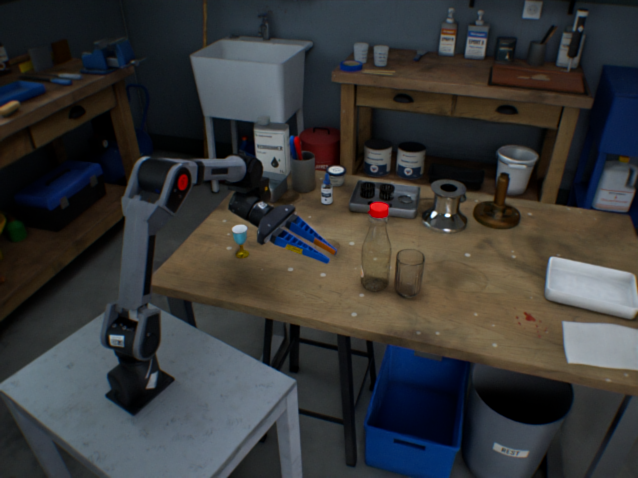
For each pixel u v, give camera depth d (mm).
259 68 2673
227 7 3056
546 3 2573
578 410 1916
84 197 2570
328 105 3216
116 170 3058
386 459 1678
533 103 2384
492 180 2890
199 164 950
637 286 1263
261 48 3009
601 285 1261
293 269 1313
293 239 1136
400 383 2015
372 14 2845
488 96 2371
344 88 2597
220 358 1031
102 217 2550
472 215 1531
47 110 2029
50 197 2357
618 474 1702
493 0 2636
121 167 3076
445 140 3122
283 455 1097
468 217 1522
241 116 2878
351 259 1349
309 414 1675
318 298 1222
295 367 2068
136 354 871
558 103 2299
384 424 1861
